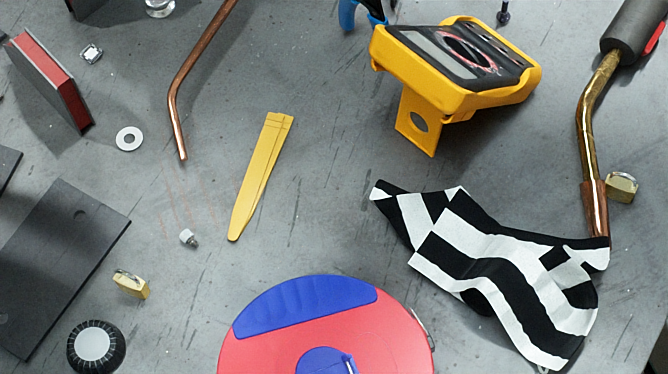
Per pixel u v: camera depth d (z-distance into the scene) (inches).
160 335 37.35
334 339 35.54
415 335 35.51
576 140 39.64
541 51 41.20
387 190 39.03
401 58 35.00
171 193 39.48
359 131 40.16
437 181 39.22
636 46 39.12
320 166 39.66
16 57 40.07
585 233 38.18
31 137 40.66
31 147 40.49
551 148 39.55
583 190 37.75
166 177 39.75
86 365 36.32
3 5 43.14
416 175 39.35
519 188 38.97
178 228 38.92
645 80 40.51
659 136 39.56
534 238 38.08
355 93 40.80
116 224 38.83
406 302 37.45
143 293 37.45
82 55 41.87
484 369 36.39
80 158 40.22
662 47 41.06
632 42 39.02
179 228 38.92
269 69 41.38
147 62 41.75
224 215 39.05
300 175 39.55
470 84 34.88
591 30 41.48
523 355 36.39
